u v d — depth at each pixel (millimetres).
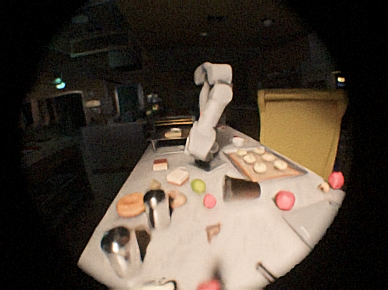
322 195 466
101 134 2568
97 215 1635
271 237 349
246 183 488
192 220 440
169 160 915
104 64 4339
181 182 629
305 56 2624
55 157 1371
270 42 3092
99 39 2378
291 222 365
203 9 1817
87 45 2526
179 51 3913
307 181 567
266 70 4113
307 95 1176
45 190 1327
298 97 1224
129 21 1955
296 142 1423
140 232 403
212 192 571
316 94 1134
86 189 1902
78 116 9457
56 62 3022
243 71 5647
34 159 1107
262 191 546
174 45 3150
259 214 435
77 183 1853
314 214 372
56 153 1430
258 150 860
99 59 3789
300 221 361
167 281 268
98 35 2165
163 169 793
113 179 2497
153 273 287
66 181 1595
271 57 3780
